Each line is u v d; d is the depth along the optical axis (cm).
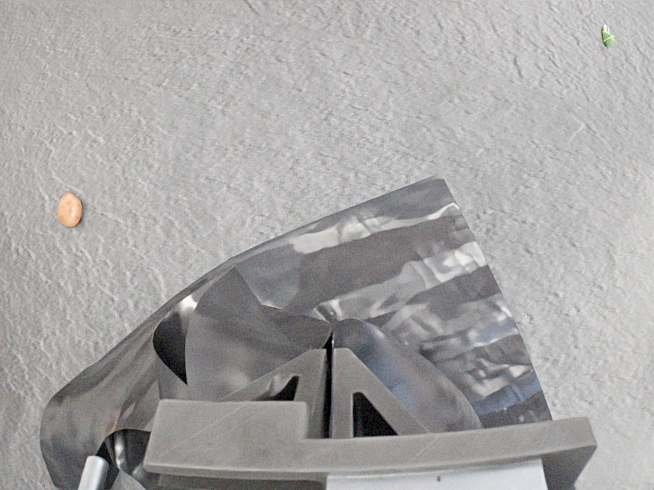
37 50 52.1
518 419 36.1
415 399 19.0
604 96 44.3
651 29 46.8
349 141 44.4
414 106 45.1
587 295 38.7
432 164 43.2
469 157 43.2
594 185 41.6
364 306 39.7
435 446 8.9
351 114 45.3
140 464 33.2
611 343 37.3
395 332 38.9
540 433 8.8
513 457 8.5
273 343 16.7
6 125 48.9
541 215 41.1
